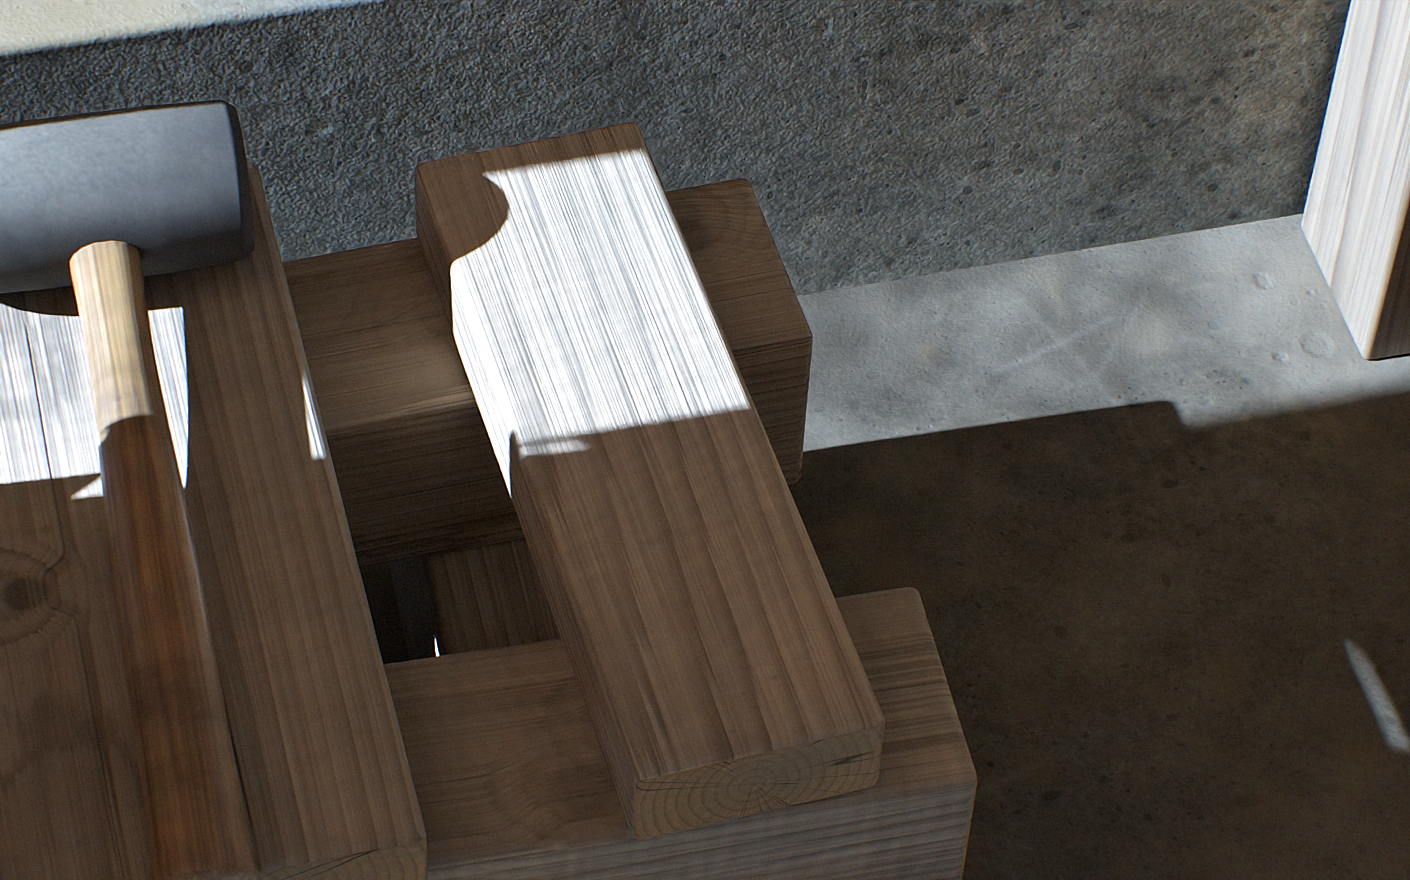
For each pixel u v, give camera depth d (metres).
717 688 1.384
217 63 1.663
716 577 1.415
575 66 1.716
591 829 1.393
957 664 1.733
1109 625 1.749
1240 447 1.817
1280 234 1.902
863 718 1.378
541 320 1.489
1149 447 1.815
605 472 1.444
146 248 1.461
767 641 1.398
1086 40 1.782
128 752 1.358
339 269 1.556
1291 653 1.743
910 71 1.769
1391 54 1.754
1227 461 1.811
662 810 1.377
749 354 1.540
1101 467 1.806
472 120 1.725
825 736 1.375
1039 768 1.699
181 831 1.307
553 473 1.443
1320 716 1.722
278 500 1.430
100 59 1.645
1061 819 1.683
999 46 1.771
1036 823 1.681
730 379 1.474
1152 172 1.861
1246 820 1.686
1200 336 1.859
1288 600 1.761
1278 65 1.826
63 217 1.448
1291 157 1.878
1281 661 1.740
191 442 1.446
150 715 1.335
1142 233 1.893
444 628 1.561
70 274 1.464
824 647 1.397
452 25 1.680
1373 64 1.776
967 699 1.721
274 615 1.398
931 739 1.423
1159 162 1.857
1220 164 1.869
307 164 1.721
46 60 1.638
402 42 1.680
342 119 1.706
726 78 1.744
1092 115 1.821
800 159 1.795
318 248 1.763
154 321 1.483
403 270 1.557
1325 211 1.866
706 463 1.448
